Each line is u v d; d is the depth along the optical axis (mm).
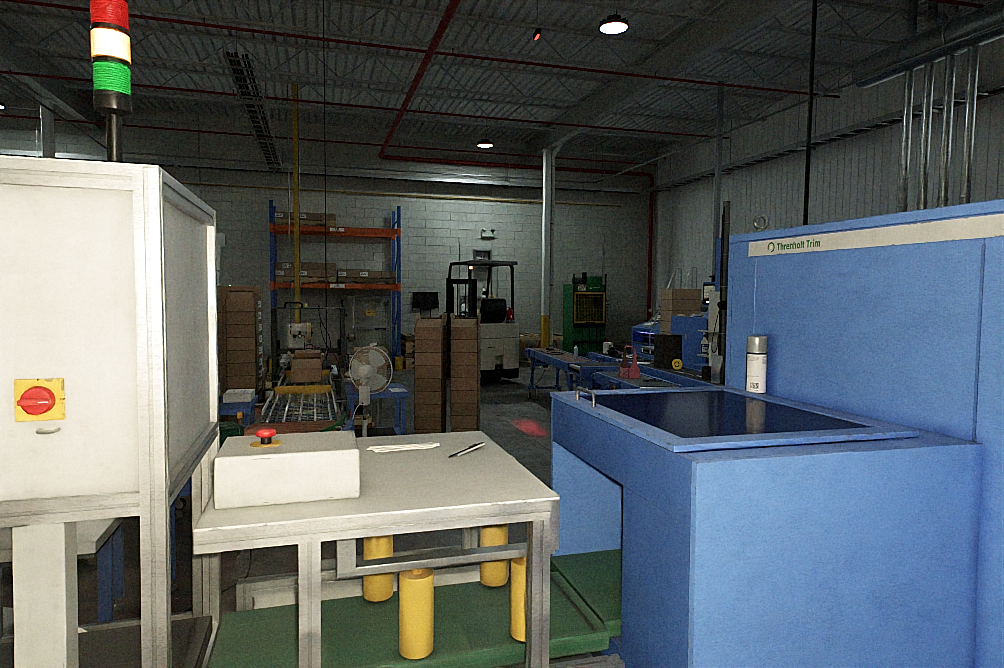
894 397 1747
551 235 14814
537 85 11825
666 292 9106
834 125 11314
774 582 1380
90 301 1132
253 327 7570
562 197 16423
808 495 1393
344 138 14857
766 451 1414
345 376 6602
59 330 1121
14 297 1101
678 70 9461
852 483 1424
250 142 14308
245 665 1470
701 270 15152
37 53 10625
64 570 1202
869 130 10265
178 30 9533
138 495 1155
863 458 1428
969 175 7447
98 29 1161
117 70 1175
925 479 1480
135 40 9966
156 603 1173
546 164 14654
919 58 7502
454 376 7530
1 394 1104
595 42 9792
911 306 1696
